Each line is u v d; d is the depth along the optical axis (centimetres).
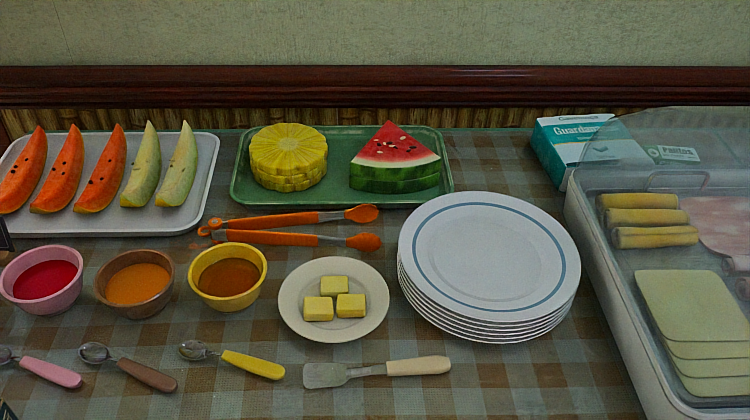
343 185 78.3
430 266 62.7
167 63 84.3
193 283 60.6
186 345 59.5
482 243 66.1
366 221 73.7
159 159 79.8
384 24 82.0
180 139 79.3
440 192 77.6
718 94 89.6
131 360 57.0
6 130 89.9
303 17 80.8
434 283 60.6
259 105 87.9
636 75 86.7
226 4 79.2
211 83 84.3
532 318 57.0
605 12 82.1
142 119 89.7
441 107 89.6
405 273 61.6
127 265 64.0
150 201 75.0
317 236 68.6
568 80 86.4
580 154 77.4
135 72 83.5
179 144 78.9
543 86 87.3
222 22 80.8
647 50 86.2
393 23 81.9
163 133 83.8
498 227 68.1
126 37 81.5
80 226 71.4
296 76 84.4
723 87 88.6
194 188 77.1
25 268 63.3
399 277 63.9
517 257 64.7
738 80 87.5
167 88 84.7
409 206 74.9
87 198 71.2
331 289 63.5
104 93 84.7
